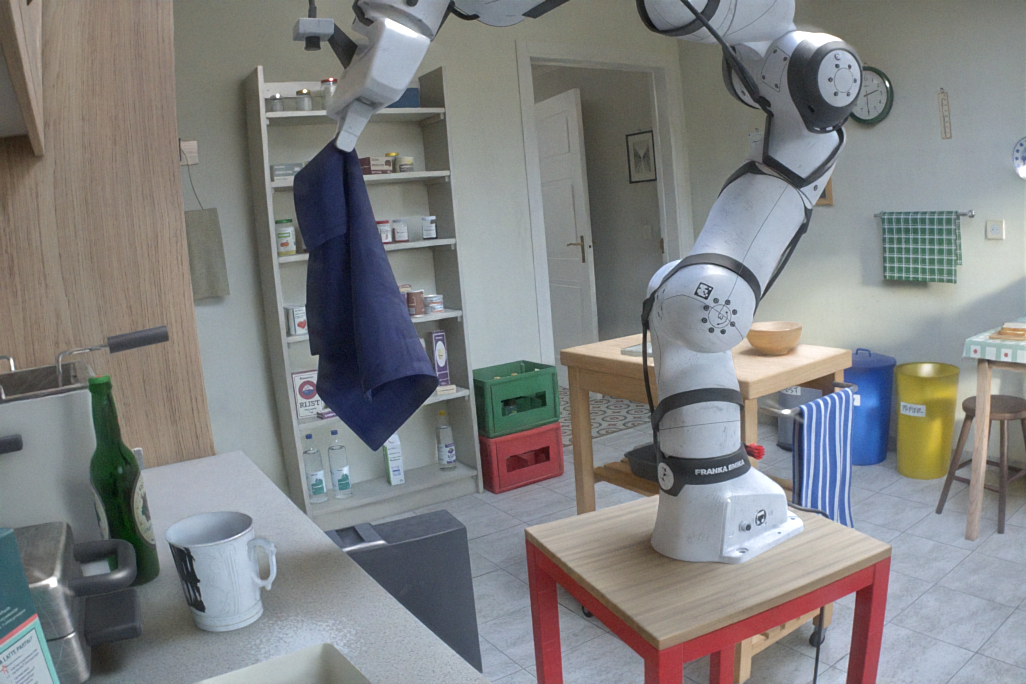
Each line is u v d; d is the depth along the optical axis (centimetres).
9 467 70.9
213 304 301.4
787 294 391.6
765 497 98.9
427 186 348.7
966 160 290.6
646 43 414.4
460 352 344.8
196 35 285.4
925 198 312.1
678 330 88.2
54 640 48.0
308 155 317.8
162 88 109.8
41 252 102.1
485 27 358.3
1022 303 278.1
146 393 112.9
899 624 196.4
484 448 349.6
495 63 363.1
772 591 85.3
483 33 358.0
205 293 295.3
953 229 295.0
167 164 111.6
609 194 503.9
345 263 73.0
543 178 539.9
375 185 335.8
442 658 57.0
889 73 315.1
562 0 73.3
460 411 353.6
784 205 90.2
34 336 102.4
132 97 107.3
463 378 346.1
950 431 298.5
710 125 418.0
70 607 49.8
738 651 171.8
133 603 58.3
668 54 423.1
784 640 200.2
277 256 290.7
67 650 48.6
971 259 296.9
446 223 338.1
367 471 345.0
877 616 92.7
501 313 377.0
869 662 93.6
